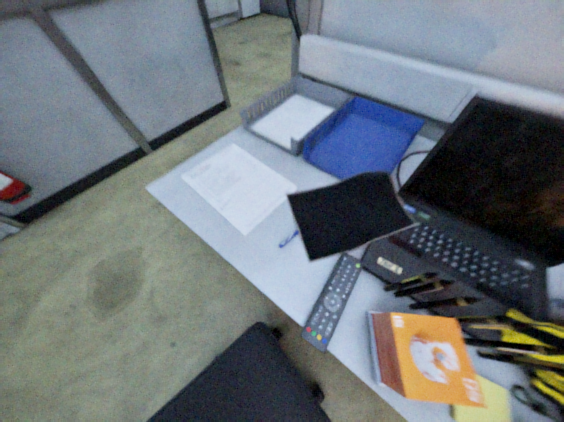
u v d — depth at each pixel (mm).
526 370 301
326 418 479
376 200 471
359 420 789
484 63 498
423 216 445
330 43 633
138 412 801
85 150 1332
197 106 1804
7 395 829
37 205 1282
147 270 1123
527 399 288
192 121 1837
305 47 679
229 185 516
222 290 1064
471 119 326
